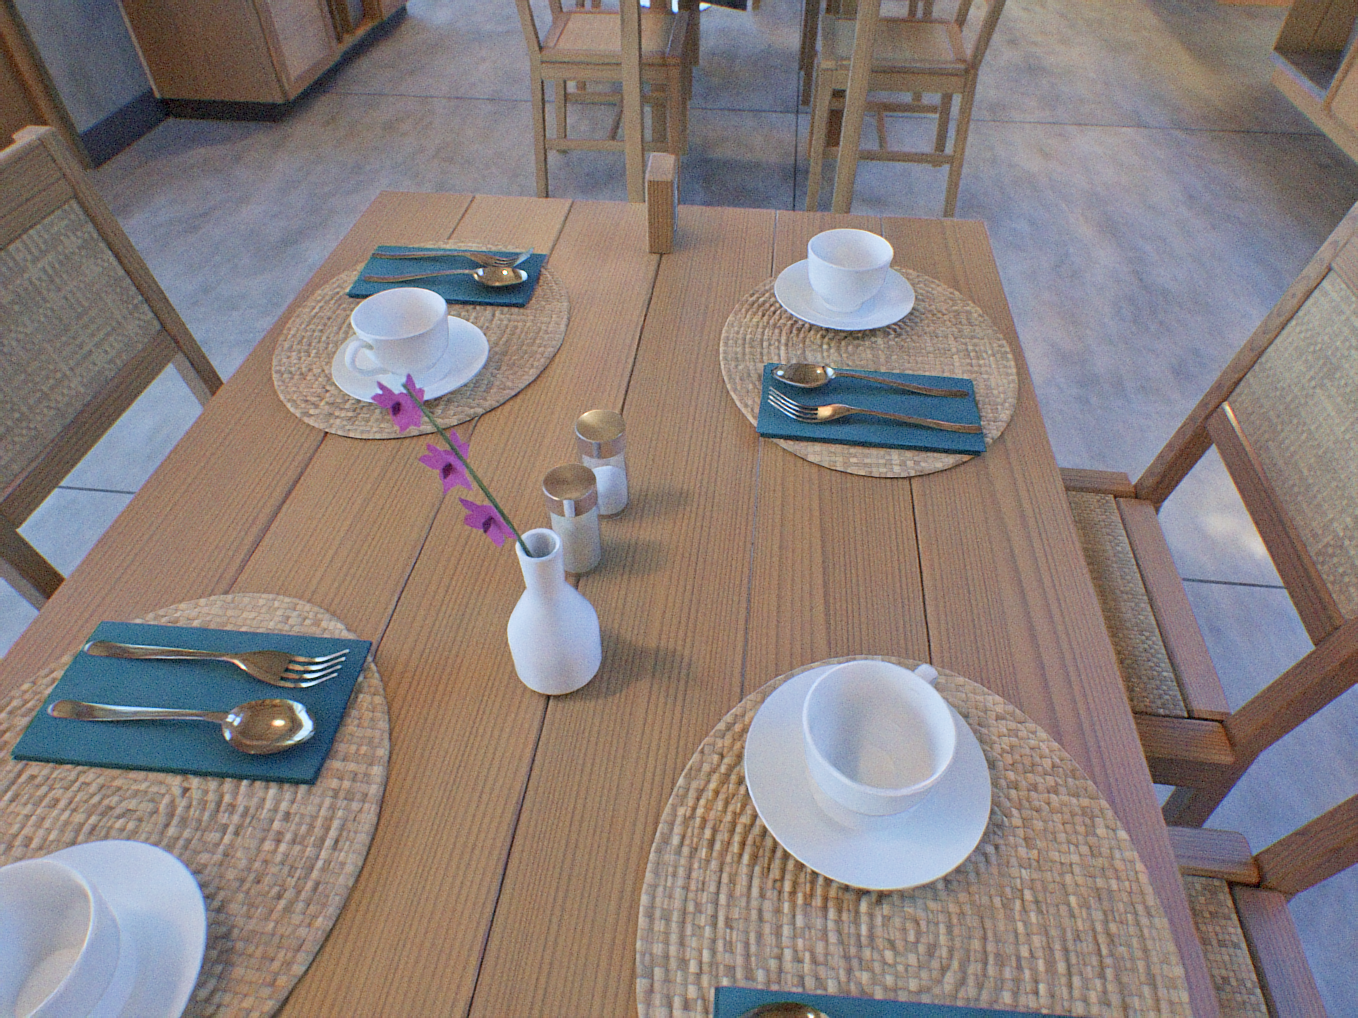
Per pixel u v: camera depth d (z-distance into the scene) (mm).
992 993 454
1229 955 752
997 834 516
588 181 2886
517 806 535
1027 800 532
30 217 959
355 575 668
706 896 490
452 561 678
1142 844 517
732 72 3642
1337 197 2806
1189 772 918
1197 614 1585
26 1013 437
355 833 517
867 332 899
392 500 727
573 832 522
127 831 516
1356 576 797
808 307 912
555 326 905
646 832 522
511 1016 452
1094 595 654
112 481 1837
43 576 958
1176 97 3441
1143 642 991
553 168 2959
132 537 697
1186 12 4261
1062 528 705
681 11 2735
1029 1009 449
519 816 536
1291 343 946
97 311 1049
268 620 629
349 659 597
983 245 1043
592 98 2930
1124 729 573
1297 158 3024
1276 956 749
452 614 641
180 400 2037
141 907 474
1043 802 531
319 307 931
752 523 710
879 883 477
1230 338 2226
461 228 1072
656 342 895
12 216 938
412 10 4272
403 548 688
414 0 4396
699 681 599
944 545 691
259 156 3027
